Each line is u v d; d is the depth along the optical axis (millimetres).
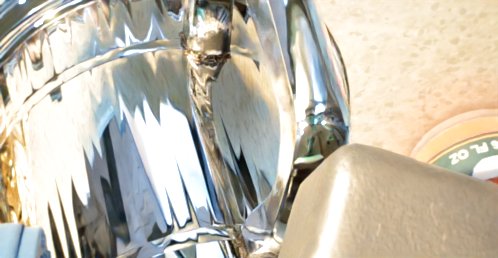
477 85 460
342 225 104
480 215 105
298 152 208
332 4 414
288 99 213
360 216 104
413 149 483
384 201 104
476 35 439
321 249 103
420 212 105
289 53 217
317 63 215
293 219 115
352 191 104
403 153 484
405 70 446
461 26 434
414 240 104
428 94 459
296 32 220
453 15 429
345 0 413
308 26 221
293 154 208
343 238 103
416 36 434
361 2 416
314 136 207
